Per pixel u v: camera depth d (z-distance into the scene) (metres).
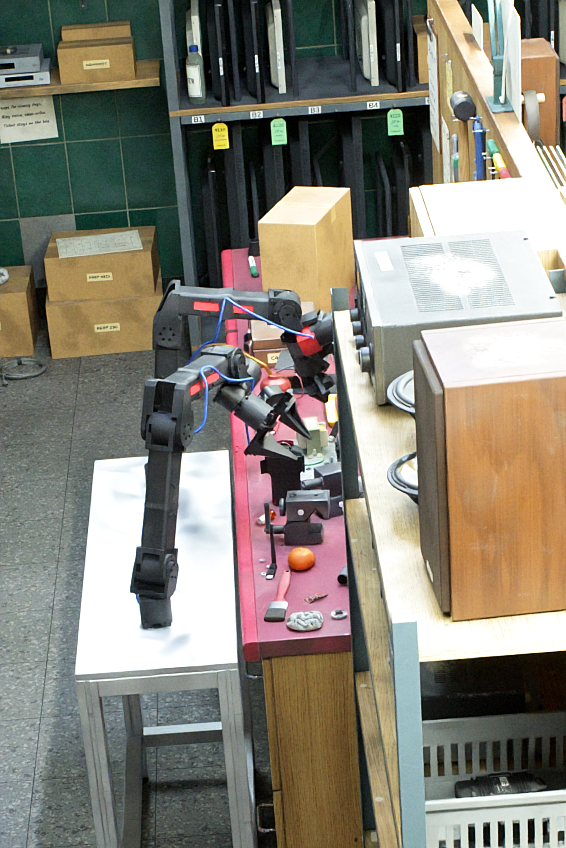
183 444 3.999
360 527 3.681
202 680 3.960
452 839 2.762
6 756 5.330
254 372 4.261
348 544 3.829
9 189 7.866
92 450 6.974
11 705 5.552
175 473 4.023
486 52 5.333
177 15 7.585
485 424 2.497
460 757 2.933
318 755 4.114
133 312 7.664
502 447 2.513
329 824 4.192
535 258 3.362
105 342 7.711
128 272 7.614
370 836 4.103
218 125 7.162
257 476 4.629
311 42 7.646
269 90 7.288
